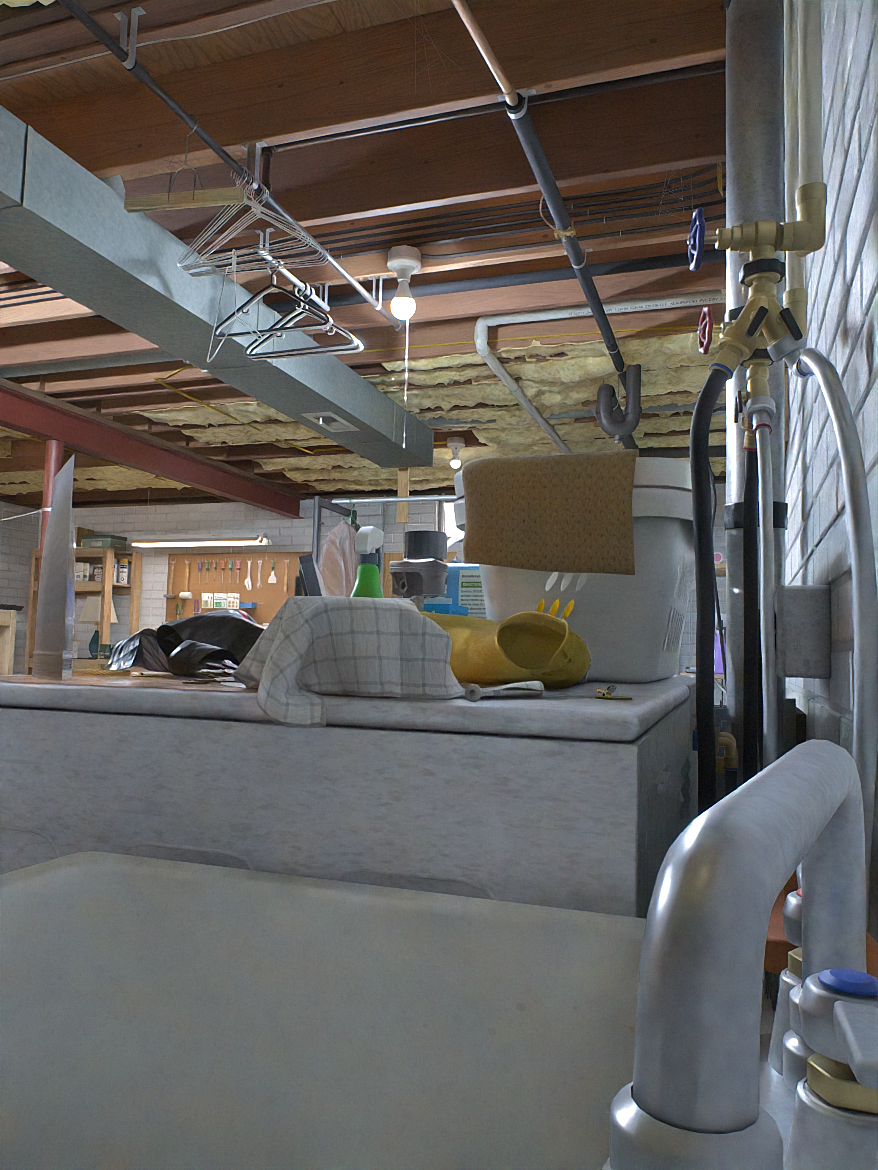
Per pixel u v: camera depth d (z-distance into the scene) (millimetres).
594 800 596
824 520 1179
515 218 2809
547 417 4607
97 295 2650
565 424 4856
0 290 3522
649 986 150
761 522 952
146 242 2558
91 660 7234
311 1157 583
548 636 982
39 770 754
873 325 757
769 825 175
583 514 1180
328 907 610
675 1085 142
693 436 807
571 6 1939
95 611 7381
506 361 3811
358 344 2832
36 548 7522
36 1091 611
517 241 2801
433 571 1278
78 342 3885
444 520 6871
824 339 1181
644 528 1200
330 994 598
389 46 2085
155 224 2601
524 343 3618
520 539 1201
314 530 4063
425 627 691
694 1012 143
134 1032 642
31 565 7525
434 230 2901
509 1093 549
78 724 744
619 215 2696
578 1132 532
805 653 1099
